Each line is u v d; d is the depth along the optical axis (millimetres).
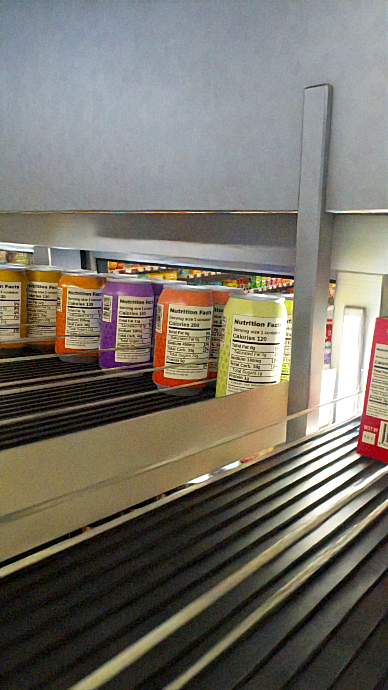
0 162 755
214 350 602
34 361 683
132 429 331
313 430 490
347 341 541
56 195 679
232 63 464
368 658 205
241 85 462
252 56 449
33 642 199
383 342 408
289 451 430
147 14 518
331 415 579
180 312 543
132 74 547
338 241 544
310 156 421
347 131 407
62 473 293
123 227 765
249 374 492
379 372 412
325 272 453
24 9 647
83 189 639
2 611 210
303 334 458
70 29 598
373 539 292
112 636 203
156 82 527
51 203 690
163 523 296
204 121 497
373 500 349
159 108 531
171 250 709
